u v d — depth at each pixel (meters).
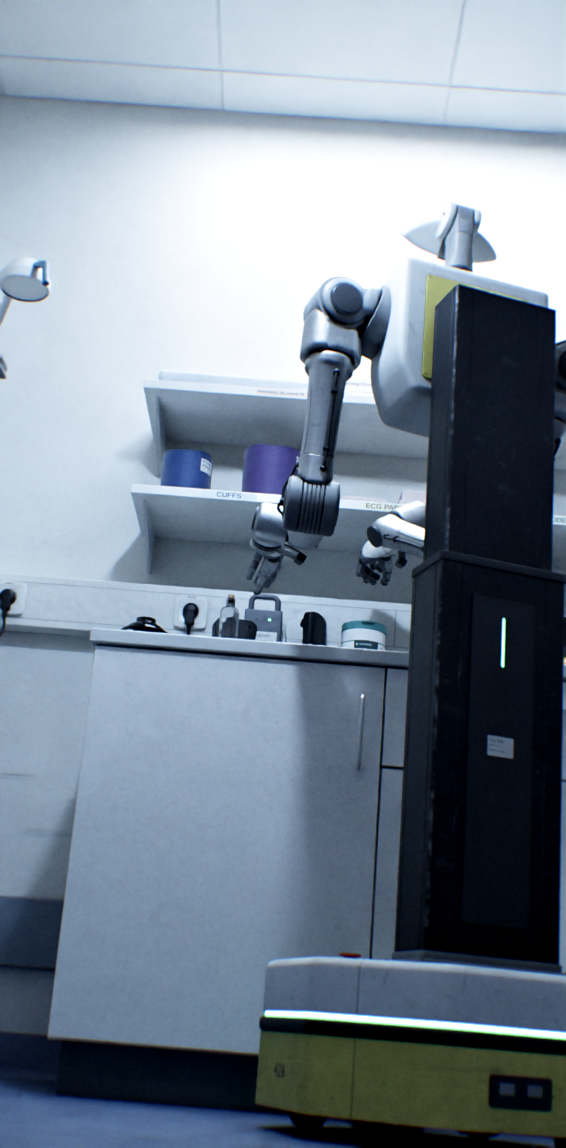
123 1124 1.993
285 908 2.636
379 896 2.643
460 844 2.096
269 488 3.269
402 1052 1.937
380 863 2.663
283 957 2.607
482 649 2.199
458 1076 1.901
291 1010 2.087
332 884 2.650
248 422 3.406
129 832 2.680
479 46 3.532
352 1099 1.947
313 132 3.843
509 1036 1.940
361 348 2.539
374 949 2.612
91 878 2.652
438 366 2.416
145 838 2.676
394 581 3.432
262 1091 2.143
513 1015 1.954
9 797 3.261
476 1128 1.890
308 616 3.238
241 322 3.657
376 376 2.563
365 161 3.814
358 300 2.533
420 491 3.508
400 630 3.328
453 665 2.176
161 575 3.435
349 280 2.547
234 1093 2.597
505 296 2.428
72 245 3.728
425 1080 1.910
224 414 3.373
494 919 2.079
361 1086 1.947
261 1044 2.185
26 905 3.160
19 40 3.651
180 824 2.685
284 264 3.712
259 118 3.857
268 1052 2.148
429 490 2.357
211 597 3.353
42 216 3.756
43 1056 3.078
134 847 2.671
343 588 3.426
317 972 2.031
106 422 3.565
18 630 3.372
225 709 2.757
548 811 2.162
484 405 2.350
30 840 3.230
